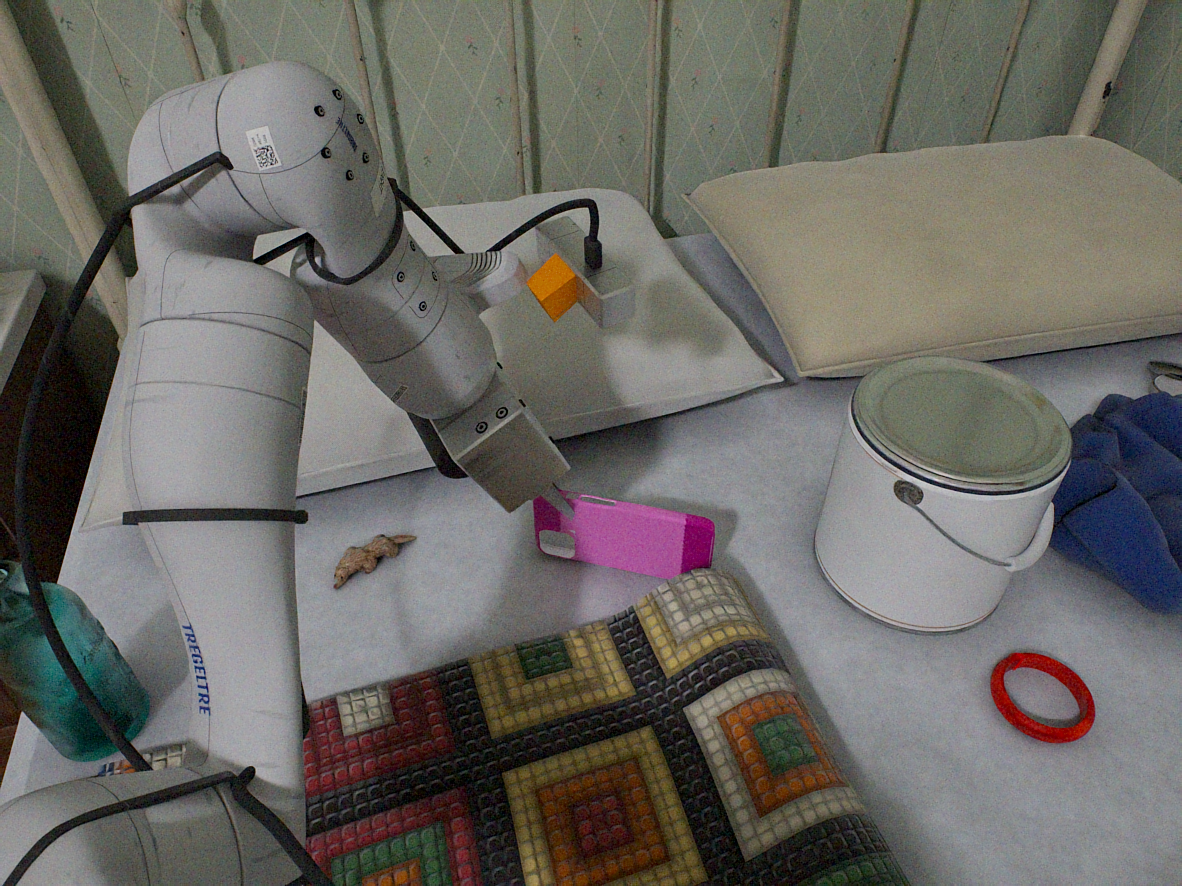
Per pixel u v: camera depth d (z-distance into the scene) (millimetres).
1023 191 919
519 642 648
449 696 585
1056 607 670
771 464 800
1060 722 595
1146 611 664
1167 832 535
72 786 295
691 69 1097
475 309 518
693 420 845
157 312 333
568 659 607
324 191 359
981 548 580
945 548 583
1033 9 1169
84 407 1122
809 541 723
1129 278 850
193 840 295
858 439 594
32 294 994
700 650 580
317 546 722
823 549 684
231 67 956
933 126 1250
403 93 1023
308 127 346
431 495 768
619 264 840
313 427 691
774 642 645
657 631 605
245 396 331
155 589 689
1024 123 1289
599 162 1149
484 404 506
